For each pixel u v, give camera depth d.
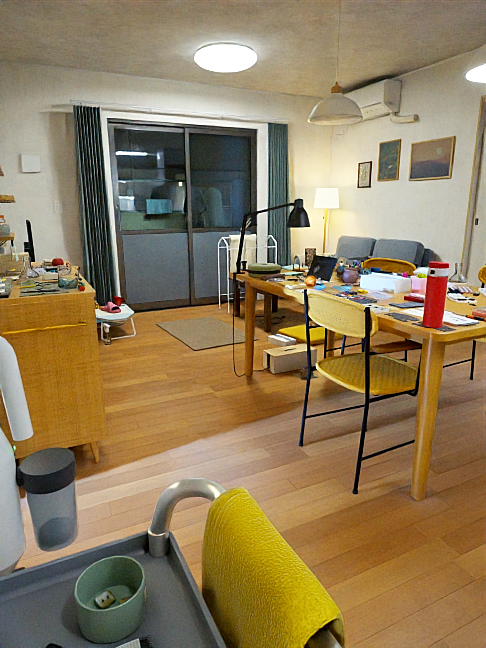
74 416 1.891
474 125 3.794
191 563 1.448
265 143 5.129
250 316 2.926
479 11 2.986
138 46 3.572
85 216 4.380
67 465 0.612
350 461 2.018
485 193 3.830
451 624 1.228
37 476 0.590
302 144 5.339
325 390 2.799
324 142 5.464
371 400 1.718
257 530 0.412
